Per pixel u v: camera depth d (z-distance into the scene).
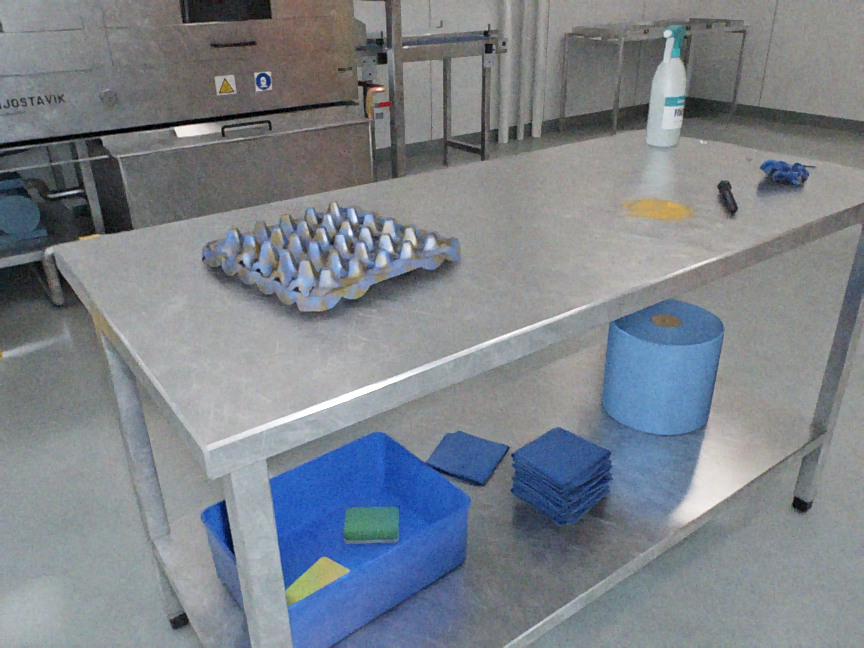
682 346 1.598
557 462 1.448
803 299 2.979
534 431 1.725
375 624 1.222
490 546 1.383
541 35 5.574
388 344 0.852
